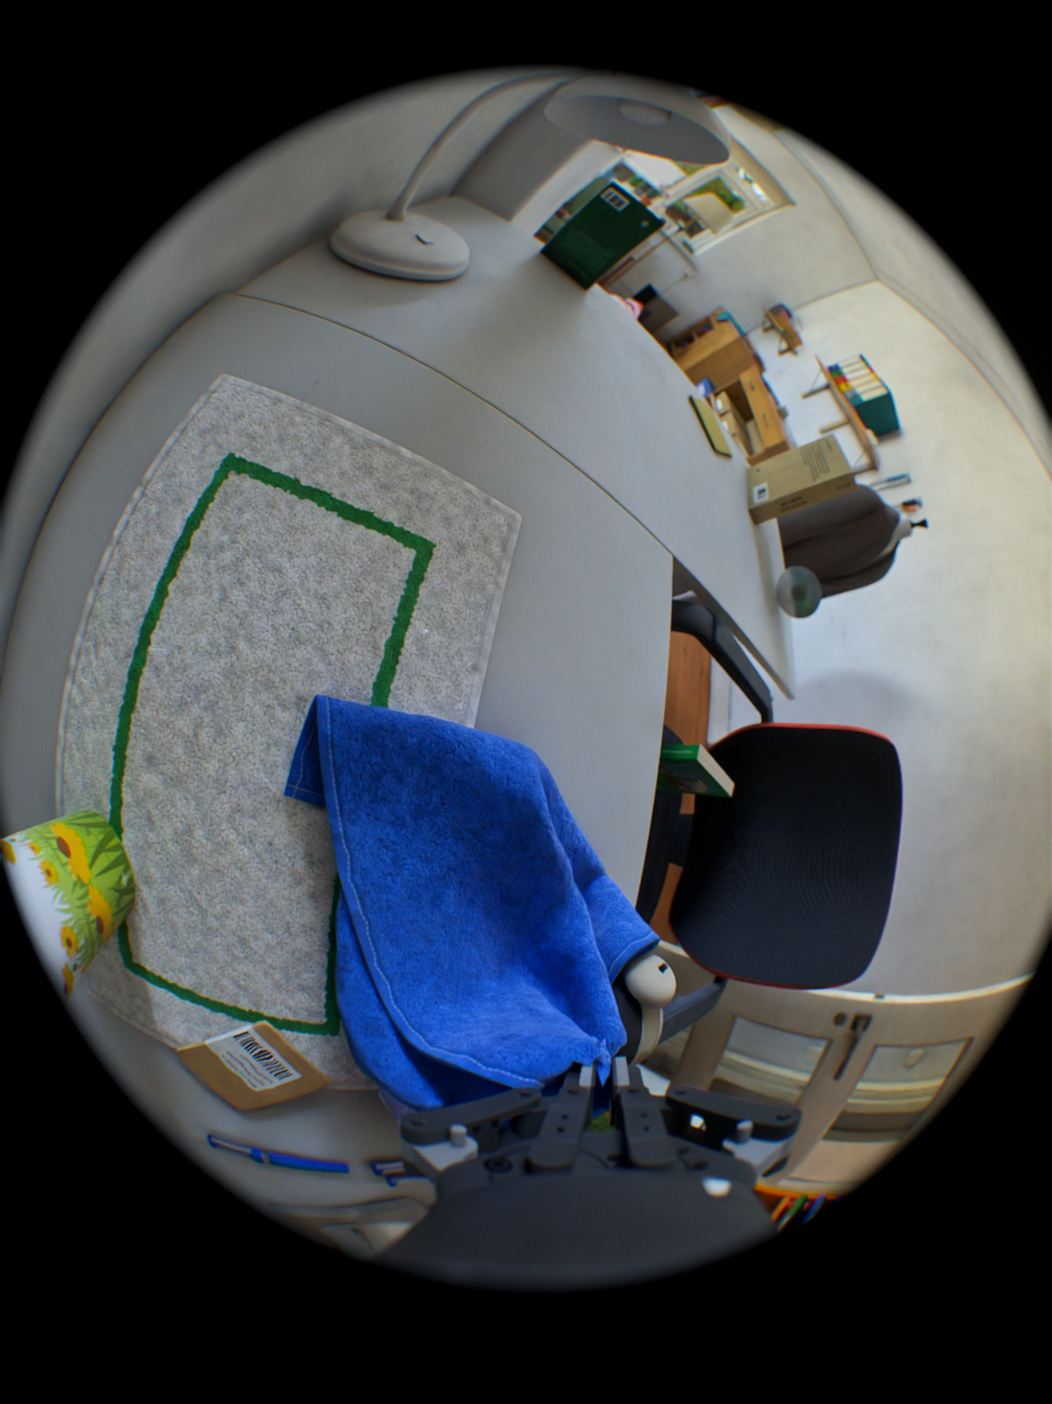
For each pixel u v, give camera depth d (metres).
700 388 2.144
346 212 0.141
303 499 0.167
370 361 0.197
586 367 0.366
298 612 0.165
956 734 0.714
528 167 0.215
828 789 0.480
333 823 0.153
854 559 0.794
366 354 0.194
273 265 0.130
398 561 0.204
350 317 0.182
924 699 0.893
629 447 0.390
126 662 0.095
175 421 0.104
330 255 0.157
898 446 1.025
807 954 0.372
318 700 0.157
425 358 0.227
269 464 0.152
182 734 0.117
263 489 0.150
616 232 0.297
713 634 0.444
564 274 0.397
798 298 1.518
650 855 0.663
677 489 0.452
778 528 0.933
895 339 0.811
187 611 0.122
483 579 0.240
